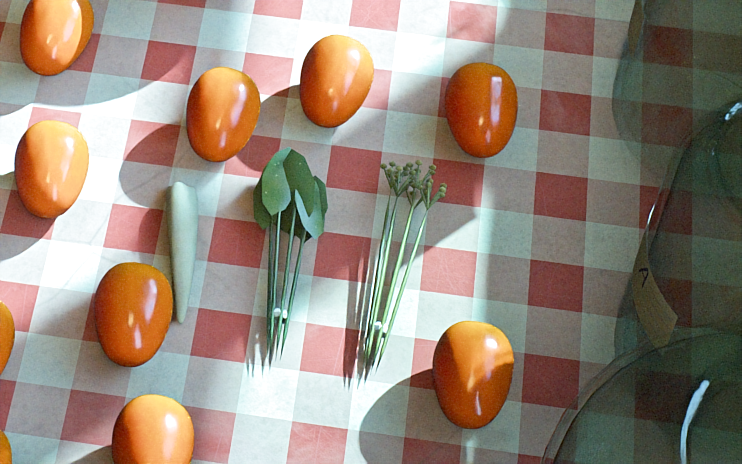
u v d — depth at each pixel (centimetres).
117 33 100.0
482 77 93.8
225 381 87.7
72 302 90.2
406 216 93.1
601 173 94.6
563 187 94.1
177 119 96.7
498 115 93.2
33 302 90.2
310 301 90.3
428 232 92.6
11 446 85.7
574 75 98.3
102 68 98.6
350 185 94.2
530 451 85.6
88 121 96.6
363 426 86.3
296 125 96.4
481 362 84.5
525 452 85.6
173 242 90.8
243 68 98.6
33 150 91.5
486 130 93.0
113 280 87.1
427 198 91.9
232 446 85.7
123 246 92.1
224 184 94.3
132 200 93.7
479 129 93.0
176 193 92.3
